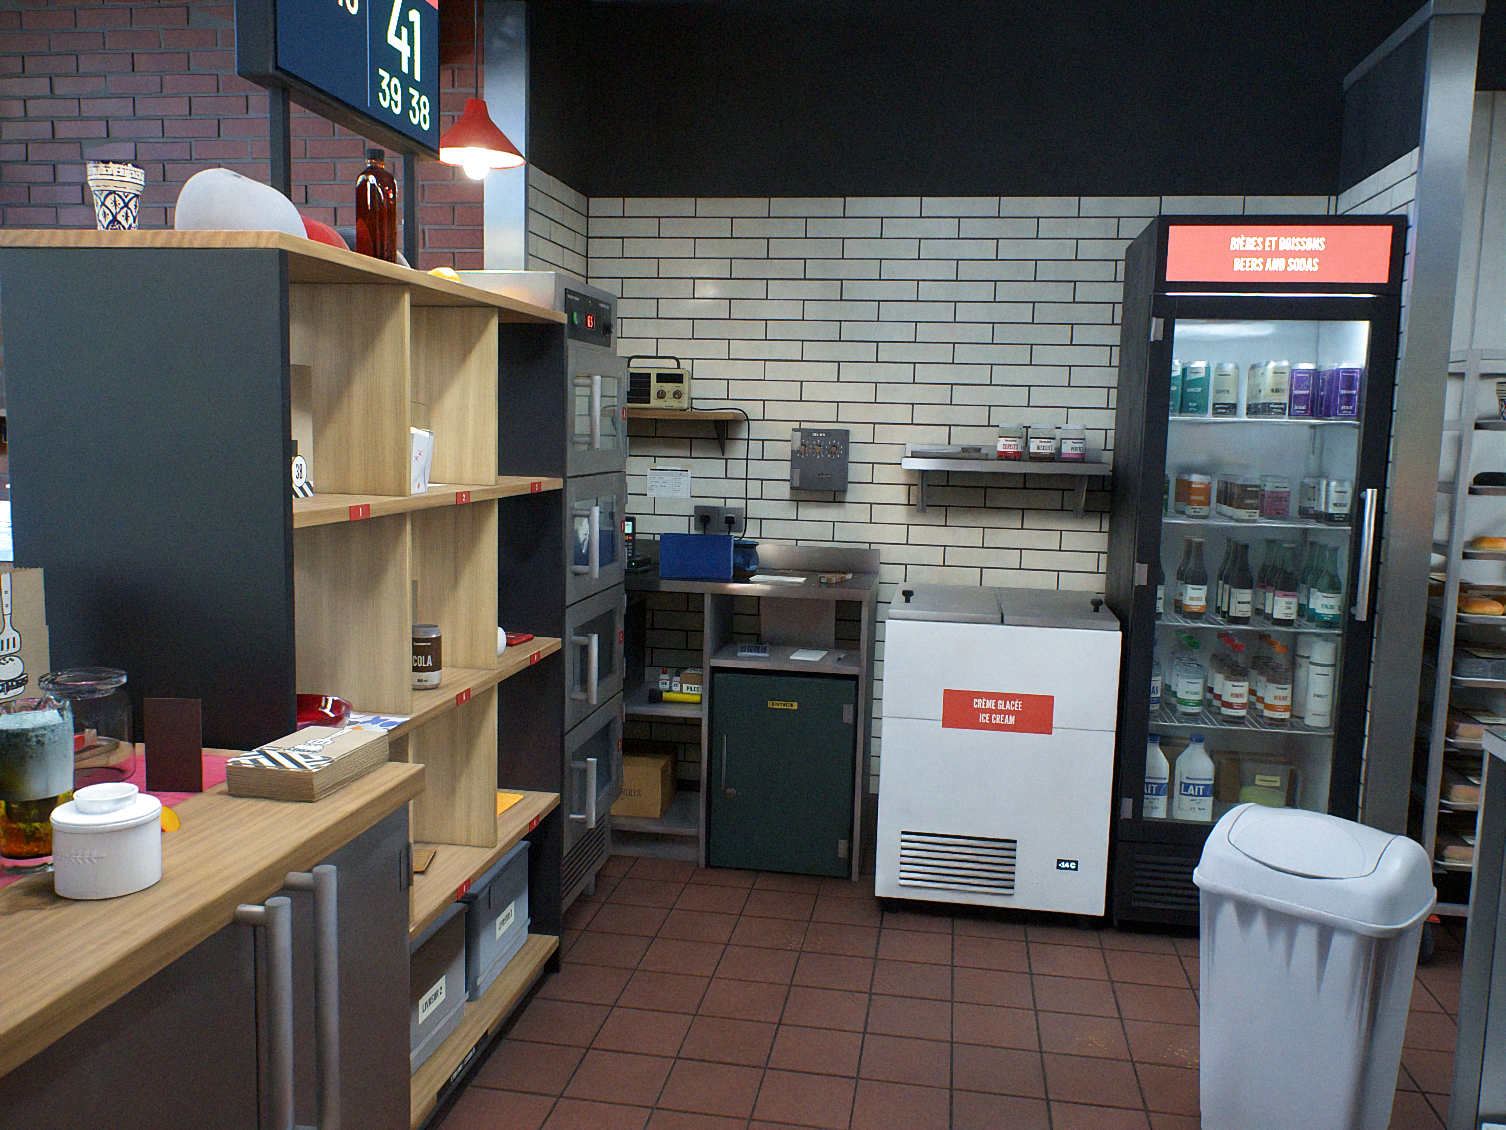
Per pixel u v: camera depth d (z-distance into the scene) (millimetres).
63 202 4353
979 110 3812
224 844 1362
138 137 4282
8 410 1767
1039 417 3886
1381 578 3143
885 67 3843
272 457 1708
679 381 3921
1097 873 3357
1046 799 3358
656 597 4158
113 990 1072
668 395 3930
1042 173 3802
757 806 3763
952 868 3421
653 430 4095
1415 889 2234
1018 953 3258
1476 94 3582
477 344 2496
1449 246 3001
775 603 3990
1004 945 3306
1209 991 2390
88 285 1725
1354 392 3208
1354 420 3227
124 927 1139
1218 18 3671
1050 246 3823
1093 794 3335
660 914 3452
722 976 3077
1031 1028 2854
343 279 2039
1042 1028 2855
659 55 3954
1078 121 3768
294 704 1763
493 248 3497
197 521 1738
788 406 4012
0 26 4320
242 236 1679
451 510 2545
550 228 3704
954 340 3902
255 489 1718
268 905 1241
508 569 2969
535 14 3490
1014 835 3383
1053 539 3921
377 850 1589
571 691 3061
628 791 3913
